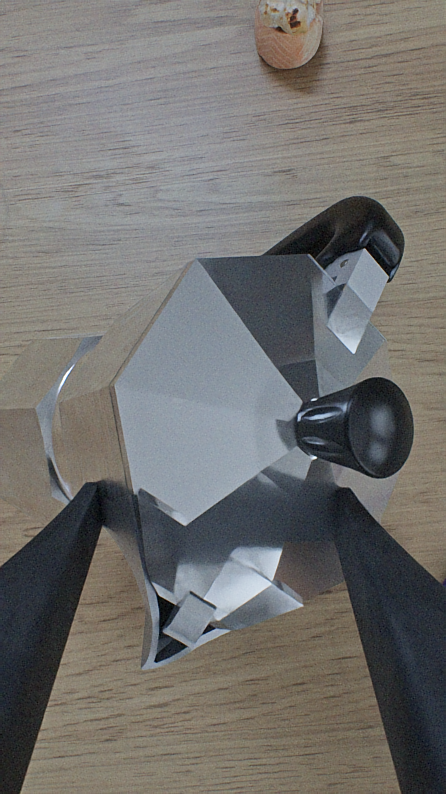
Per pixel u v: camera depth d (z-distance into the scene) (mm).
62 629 112
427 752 81
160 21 388
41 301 362
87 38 391
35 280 365
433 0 374
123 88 382
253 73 376
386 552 119
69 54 390
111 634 325
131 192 369
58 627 109
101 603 329
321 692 311
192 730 314
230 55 380
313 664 314
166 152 372
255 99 373
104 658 323
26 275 366
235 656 318
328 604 319
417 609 104
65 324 358
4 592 106
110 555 333
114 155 375
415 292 344
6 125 385
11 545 338
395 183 356
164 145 373
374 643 107
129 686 320
